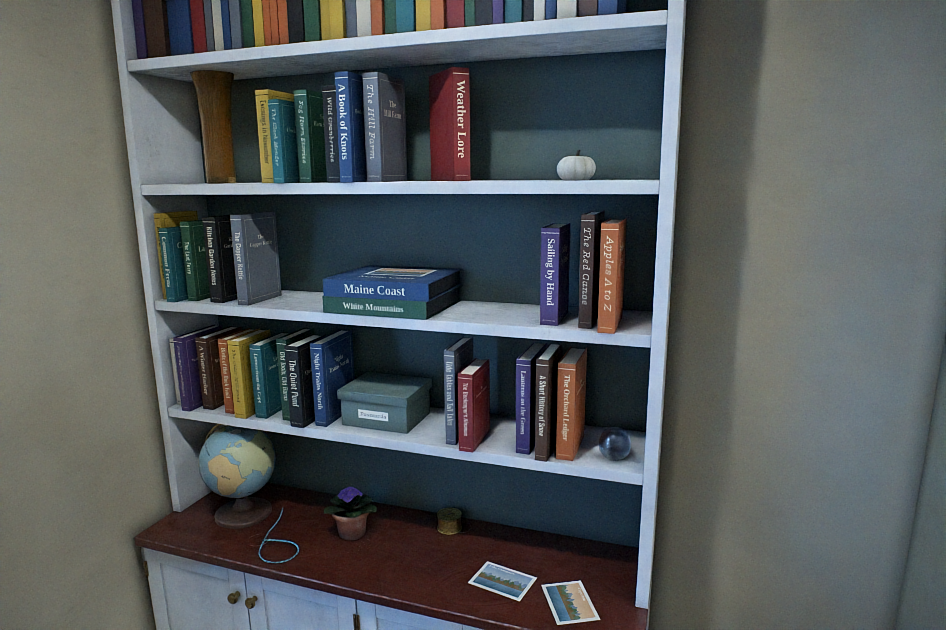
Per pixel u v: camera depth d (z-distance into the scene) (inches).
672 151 49.26
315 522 73.83
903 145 52.88
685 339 62.37
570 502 69.67
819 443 60.26
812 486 61.32
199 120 75.02
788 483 62.02
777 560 64.00
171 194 66.43
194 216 73.60
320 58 60.05
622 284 57.94
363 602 62.77
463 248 67.44
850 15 52.14
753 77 55.54
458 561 66.11
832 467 60.33
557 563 65.58
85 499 65.92
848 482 60.13
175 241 68.66
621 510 67.88
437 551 67.93
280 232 74.59
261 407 69.51
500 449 61.35
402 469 76.06
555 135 61.77
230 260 69.26
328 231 72.42
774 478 62.37
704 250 60.02
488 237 66.26
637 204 60.62
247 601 66.56
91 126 63.92
